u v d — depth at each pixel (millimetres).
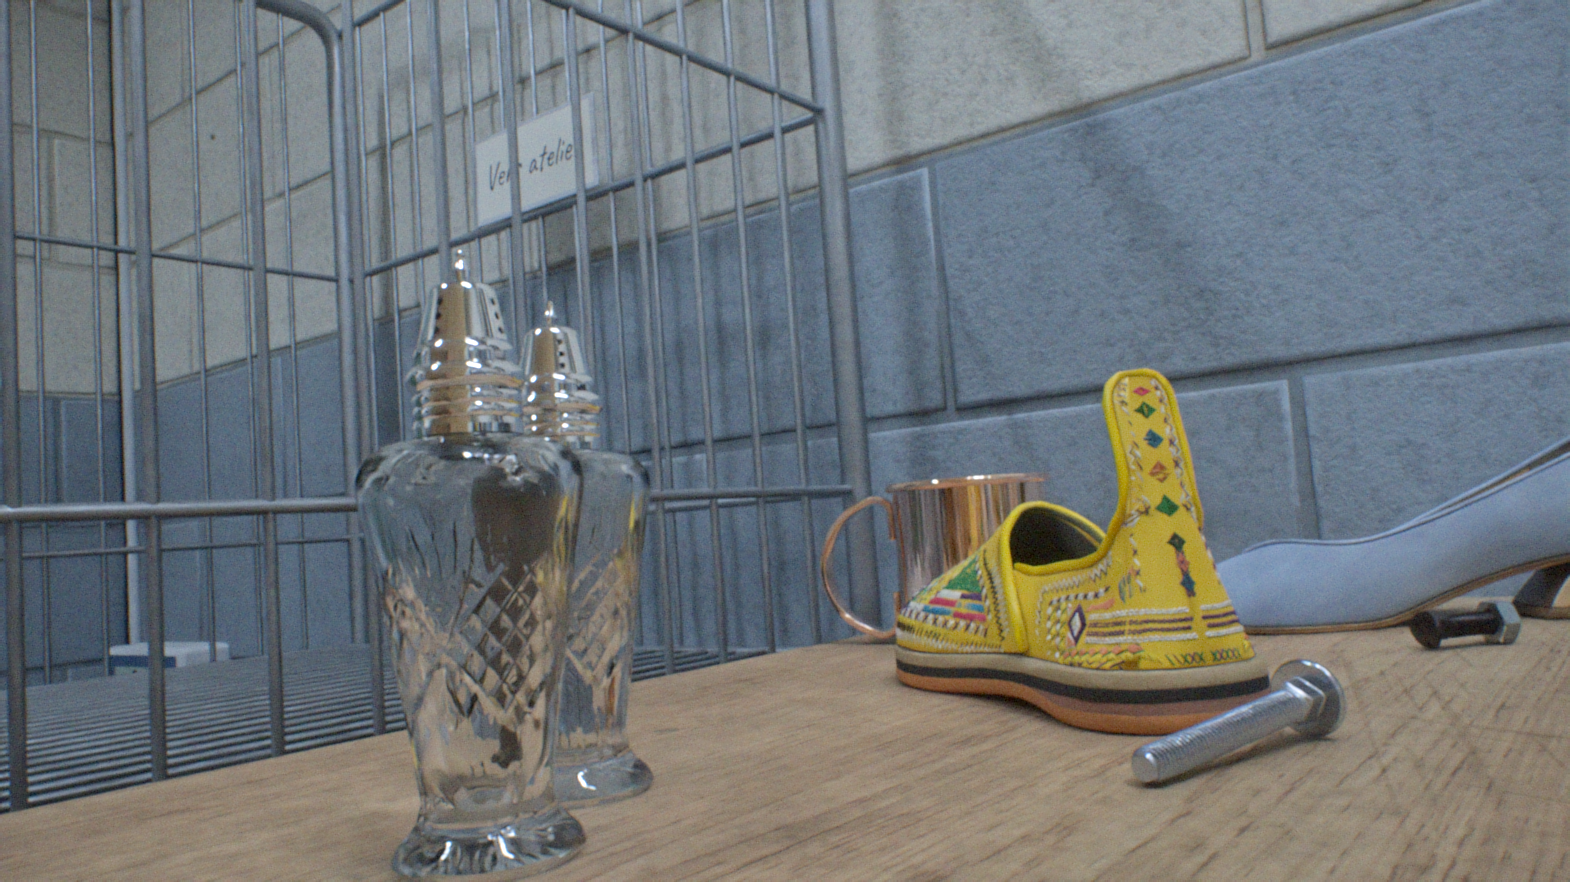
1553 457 584
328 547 1459
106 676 1082
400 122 1375
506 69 645
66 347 1791
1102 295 826
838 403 879
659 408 1099
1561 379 655
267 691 850
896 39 939
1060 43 849
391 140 1387
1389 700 368
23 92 1781
